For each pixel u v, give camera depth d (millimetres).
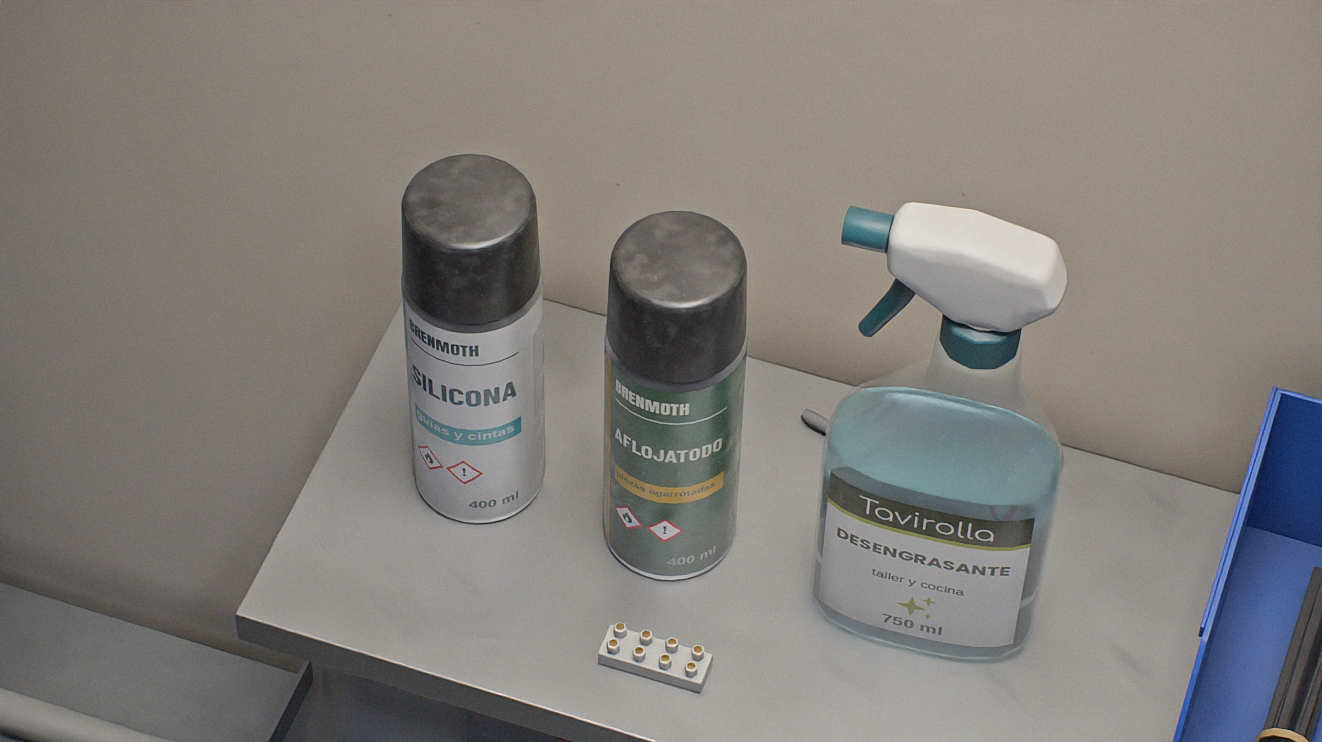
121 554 2053
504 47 1582
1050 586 1608
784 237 1618
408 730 2098
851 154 1557
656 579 1604
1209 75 1443
